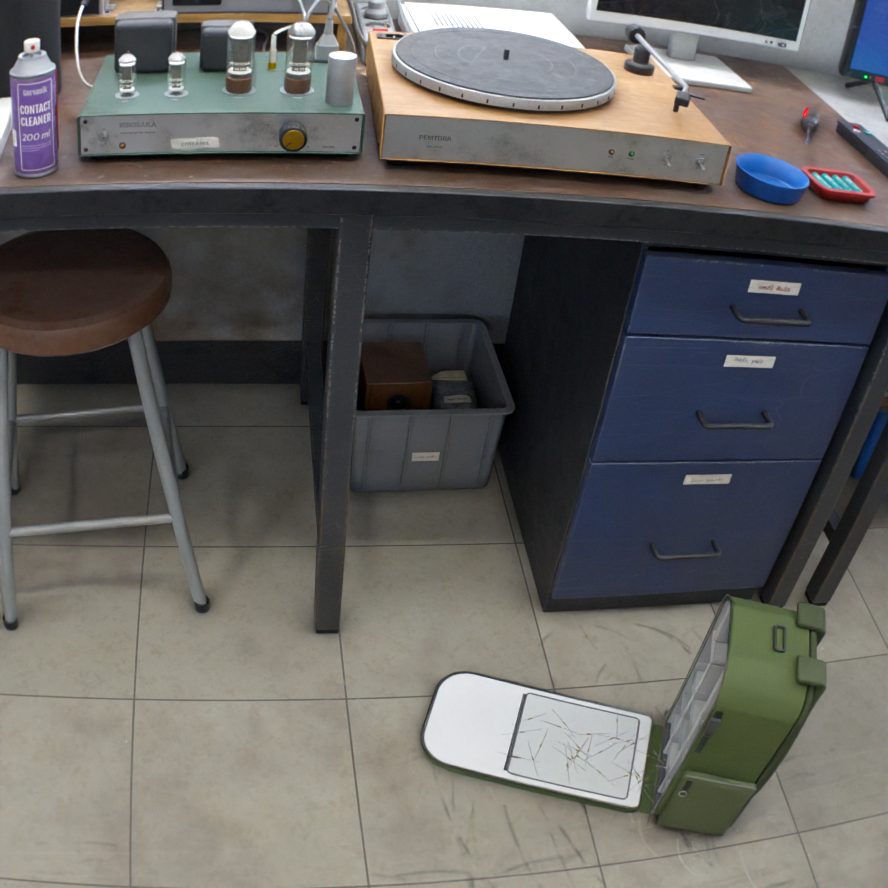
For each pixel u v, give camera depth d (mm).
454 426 1822
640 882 1329
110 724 1423
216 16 1370
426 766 1453
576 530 1572
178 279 1917
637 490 1536
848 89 1750
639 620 1732
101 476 1833
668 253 1279
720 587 1729
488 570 1783
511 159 1157
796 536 1671
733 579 1720
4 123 1115
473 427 1832
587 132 1145
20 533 1440
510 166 1159
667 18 1544
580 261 1522
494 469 1993
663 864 1356
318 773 1418
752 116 1496
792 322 1322
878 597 1837
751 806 1447
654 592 1705
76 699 1446
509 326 1952
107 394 2019
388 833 1354
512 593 1748
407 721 1513
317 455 1718
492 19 1550
